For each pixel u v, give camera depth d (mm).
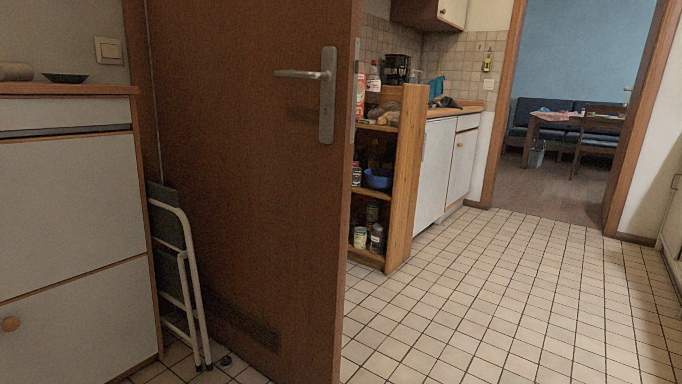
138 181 1102
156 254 1250
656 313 1750
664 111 2345
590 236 2663
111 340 1135
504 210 3141
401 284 1888
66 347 1031
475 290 1867
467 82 2987
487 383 1279
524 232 2672
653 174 2442
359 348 1416
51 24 1059
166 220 1137
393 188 1821
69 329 1028
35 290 945
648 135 2415
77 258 1007
